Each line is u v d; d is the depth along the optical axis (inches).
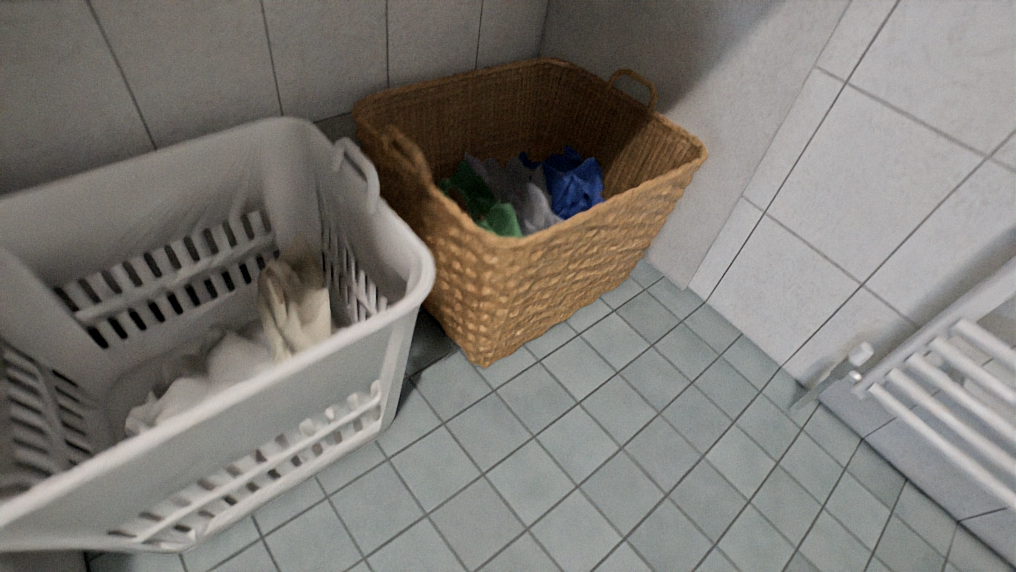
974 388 24.19
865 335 28.31
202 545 21.44
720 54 27.45
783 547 25.46
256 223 27.48
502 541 24.09
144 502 15.15
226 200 25.30
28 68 18.23
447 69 34.51
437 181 35.52
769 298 33.13
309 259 26.01
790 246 30.19
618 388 31.48
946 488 27.58
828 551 25.54
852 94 23.31
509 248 20.92
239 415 15.36
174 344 27.98
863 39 21.75
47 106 19.48
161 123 23.50
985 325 22.63
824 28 22.33
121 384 25.97
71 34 18.45
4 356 18.56
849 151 24.72
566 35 36.11
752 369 34.07
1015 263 18.39
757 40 25.31
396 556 22.81
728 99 28.43
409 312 18.37
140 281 28.60
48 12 17.54
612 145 35.03
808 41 23.22
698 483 27.64
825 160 26.02
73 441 20.03
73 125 20.64
